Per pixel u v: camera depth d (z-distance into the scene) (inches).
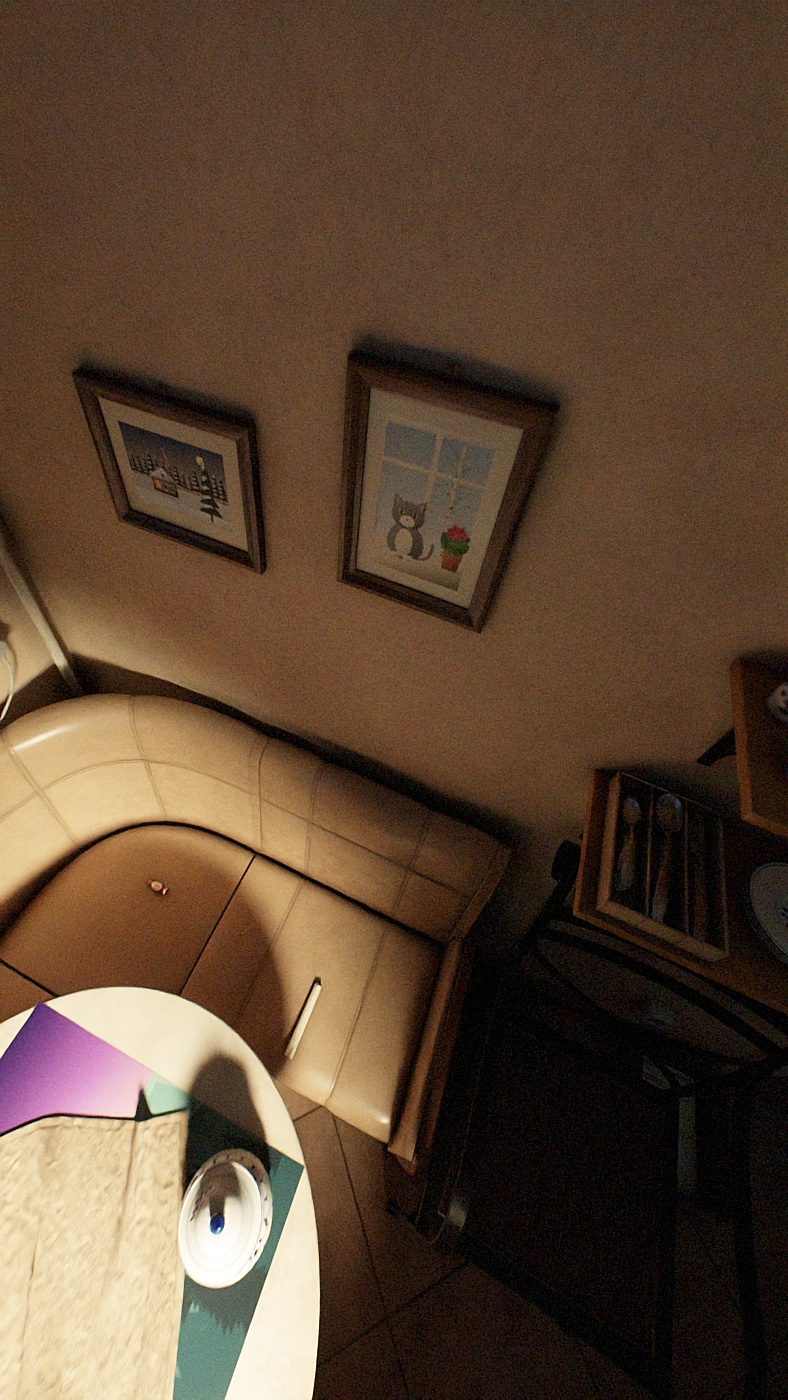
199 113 19.31
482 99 16.13
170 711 47.27
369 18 15.96
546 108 15.72
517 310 19.40
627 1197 41.97
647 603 25.15
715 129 14.69
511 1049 47.39
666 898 28.09
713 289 16.89
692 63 14.09
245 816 52.93
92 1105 33.80
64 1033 36.01
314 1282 29.89
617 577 24.88
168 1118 33.60
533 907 51.98
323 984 48.93
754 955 27.92
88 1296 28.73
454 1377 46.59
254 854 56.71
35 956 48.51
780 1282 52.02
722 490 20.63
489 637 30.65
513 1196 41.38
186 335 25.54
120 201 22.56
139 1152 31.90
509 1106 44.91
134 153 21.09
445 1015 45.45
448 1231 33.32
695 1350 48.76
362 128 17.73
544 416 20.72
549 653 29.64
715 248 16.25
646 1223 41.02
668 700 28.48
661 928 27.22
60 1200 30.73
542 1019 64.44
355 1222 52.11
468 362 21.25
